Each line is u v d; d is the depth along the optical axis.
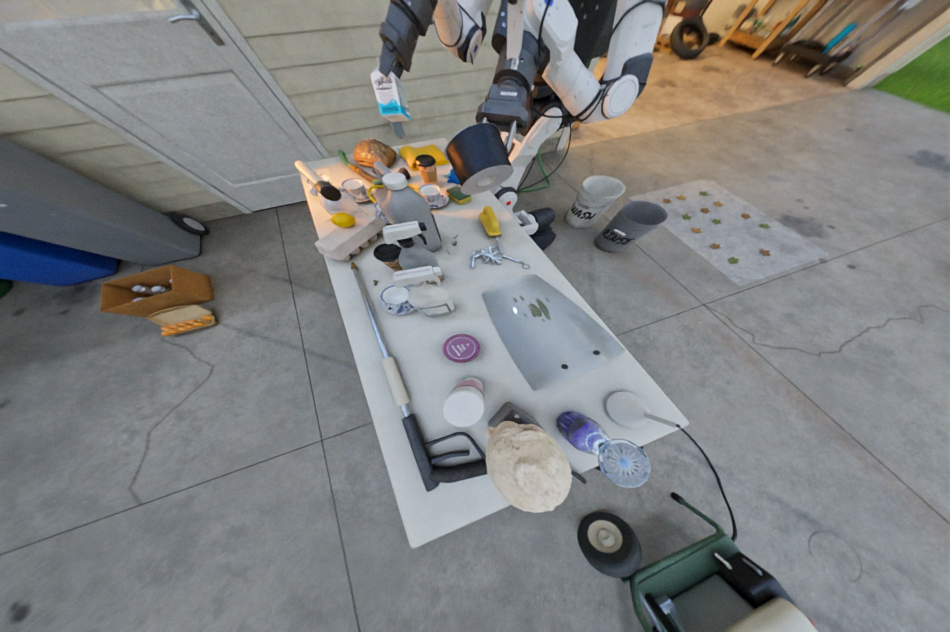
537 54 0.382
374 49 1.142
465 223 0.746
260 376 1.200
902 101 2.639
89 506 0.955
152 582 0.855
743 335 1.314
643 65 0.428
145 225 1.308
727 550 0.736
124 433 1.078
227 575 0.864
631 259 1.565
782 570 0.875
